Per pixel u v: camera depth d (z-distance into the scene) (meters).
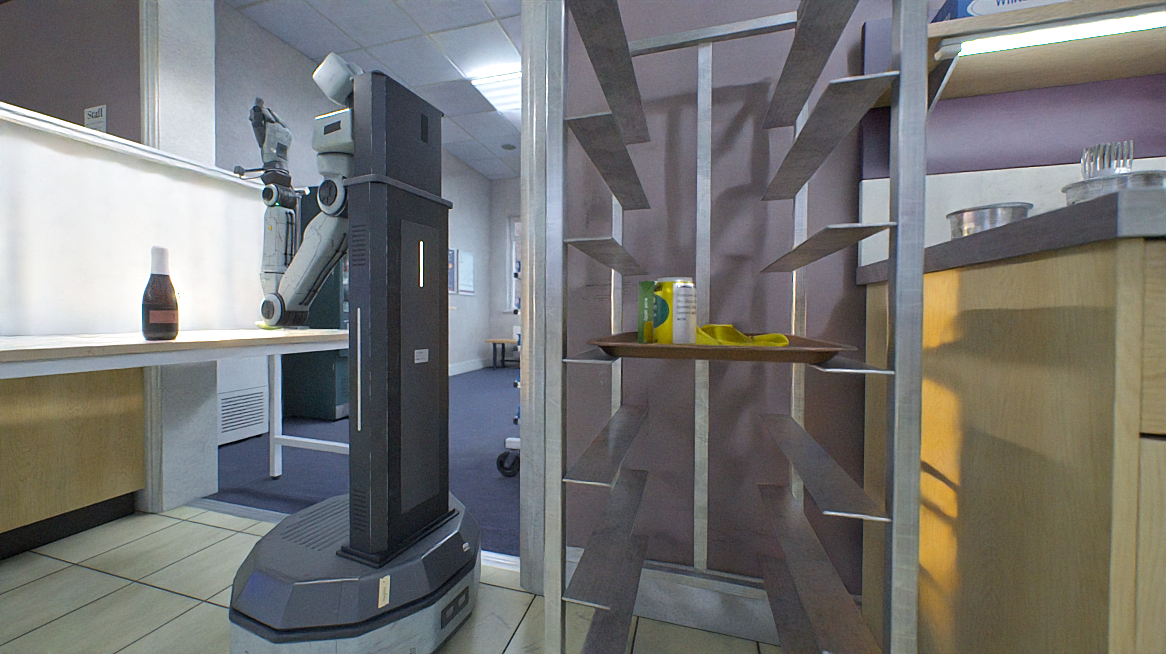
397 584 0.899
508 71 3.623
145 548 1.430
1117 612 0.386
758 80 1.035
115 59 1.741
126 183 1.534
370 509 0.923
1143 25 0.628
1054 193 0.840
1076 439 0.422
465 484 1.981
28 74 1.920
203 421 1.826
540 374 1.191
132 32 1.708
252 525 1.588
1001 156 0.864
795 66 0.702
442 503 1.105
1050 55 0.738
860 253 0.943
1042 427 0.463
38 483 1.418
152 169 1.605
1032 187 0.850
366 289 0.920
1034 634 0.472
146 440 1.685
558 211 0.555
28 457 1.396
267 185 1.207
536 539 1.201
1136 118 0.804
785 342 0.695
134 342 1.010
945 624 0.637
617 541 0.703
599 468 0.599
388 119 0.947
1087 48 0.719
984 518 0.554
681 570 1.000
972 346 0.581
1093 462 0.404
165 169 1.643
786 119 0.892
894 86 0.457
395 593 0.889
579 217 1.172
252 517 1.646
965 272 0.597
